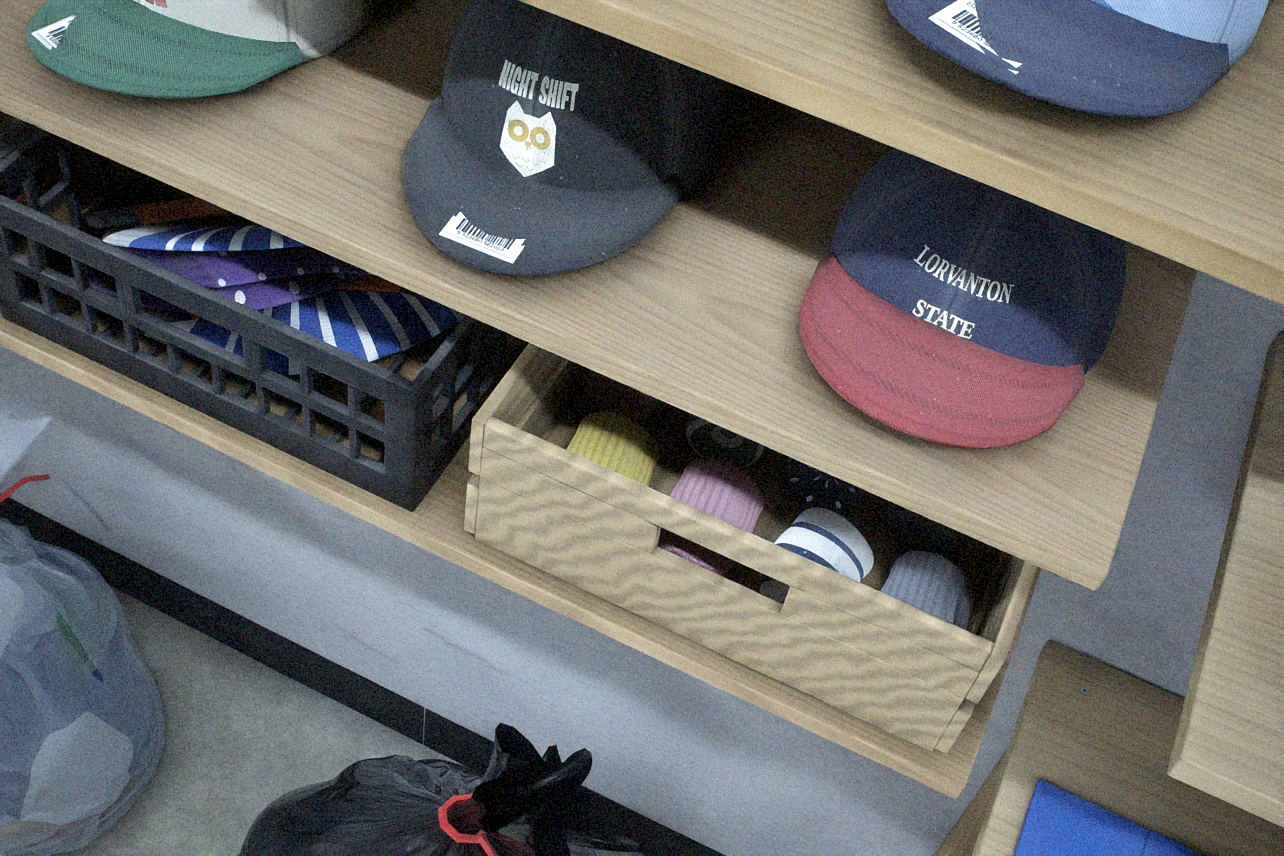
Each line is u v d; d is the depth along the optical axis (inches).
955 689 36.14
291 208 34.15
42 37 34.78
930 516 31.64
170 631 79.73
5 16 37.26
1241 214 24.80
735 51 25.76
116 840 71.90
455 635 68.31
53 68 34.20
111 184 45.53
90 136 35.09
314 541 68.00
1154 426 42.70
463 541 40.81
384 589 68.23
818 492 42.57
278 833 62.37
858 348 31.72
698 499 39.88
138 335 43.92
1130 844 45.75
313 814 62.17
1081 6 25.30
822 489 42.56
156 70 34.81
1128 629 48.93
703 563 39.53
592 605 40.06
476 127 34.01
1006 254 31.42
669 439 43.81
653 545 37.40
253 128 35.75
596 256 33.38
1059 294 31.82
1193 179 25.23
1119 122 25.99
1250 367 39.89
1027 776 47.05
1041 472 32.10
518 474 37.79
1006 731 55.53
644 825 73.05
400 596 68.04
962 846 57.41
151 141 34.97
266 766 75.54
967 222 31.66
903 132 25.40
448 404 40.09
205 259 42.57
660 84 33.22
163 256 43.91
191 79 35.15
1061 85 24.22
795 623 37.08
